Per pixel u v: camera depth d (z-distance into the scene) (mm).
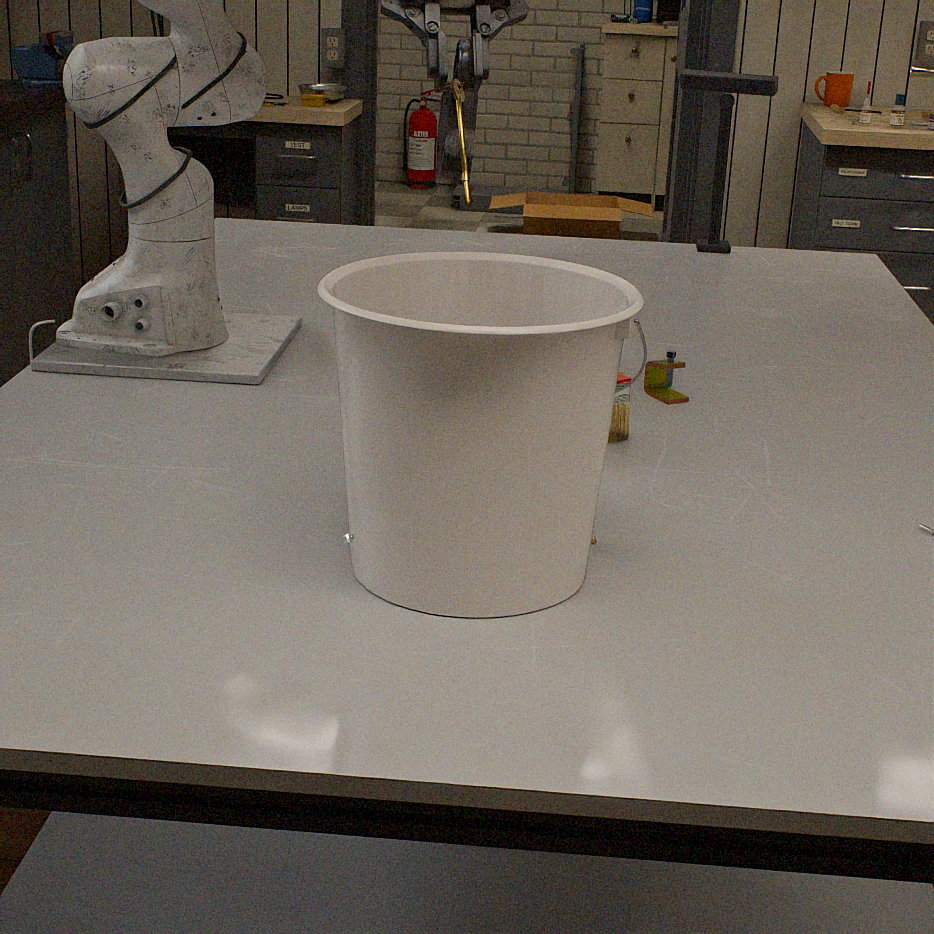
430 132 7681
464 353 1184
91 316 1965
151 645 1217
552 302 1403
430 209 7255
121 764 1059
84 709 1117
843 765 1084
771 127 4536
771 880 1894
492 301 1423
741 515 1532
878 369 2055
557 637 1258
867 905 1854
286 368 1953
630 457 1683
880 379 2010
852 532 1500
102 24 4653
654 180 7344
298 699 1143
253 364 1915
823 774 1071
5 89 3879
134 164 1887
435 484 1236
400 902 1824
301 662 1199
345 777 1047
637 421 1804
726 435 1768
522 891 1854
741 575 1391
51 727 1091
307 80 4642
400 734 1101
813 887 1884
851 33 4420
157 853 1898
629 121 7242
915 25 4394
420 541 1263
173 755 1062
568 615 1298
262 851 1911
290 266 2501
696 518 1519
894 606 1341
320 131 4391
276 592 1319
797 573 1401
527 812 1056
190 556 1384
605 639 1258
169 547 1401
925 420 1850
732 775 1066
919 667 1232
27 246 3886
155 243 1922
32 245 3919
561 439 1238
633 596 1340
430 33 1243
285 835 1946
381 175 7939
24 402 1783
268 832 1950
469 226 6901
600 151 7306
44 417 1735
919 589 1377
